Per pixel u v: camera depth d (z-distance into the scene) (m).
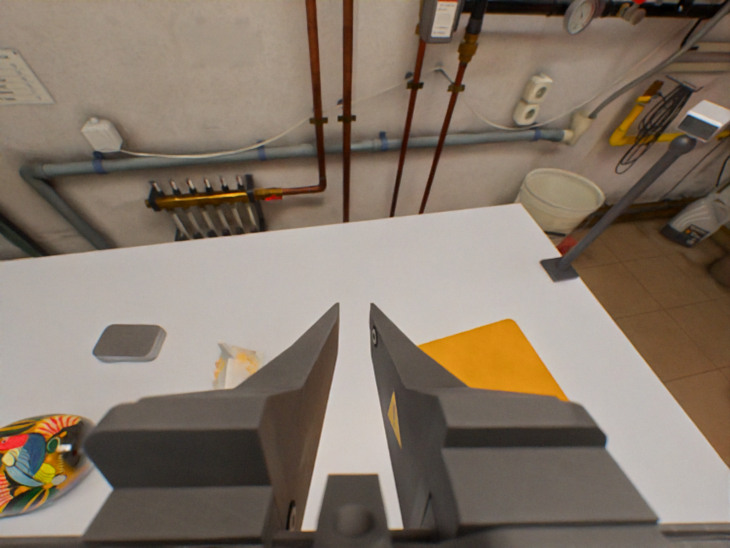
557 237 1.344
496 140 1.168
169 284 0.566
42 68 0.753
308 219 1.358
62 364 0.468
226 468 0.051
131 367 0.472
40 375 0.457
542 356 0.528
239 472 0.051
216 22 0.752
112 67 0.780
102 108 0.848
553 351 0.536
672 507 0.409
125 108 0.860
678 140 0.403
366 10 0.797
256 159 1.021
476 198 1.484
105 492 0.380
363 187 1.277
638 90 1.179
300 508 0.079
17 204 1.019
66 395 0.443
